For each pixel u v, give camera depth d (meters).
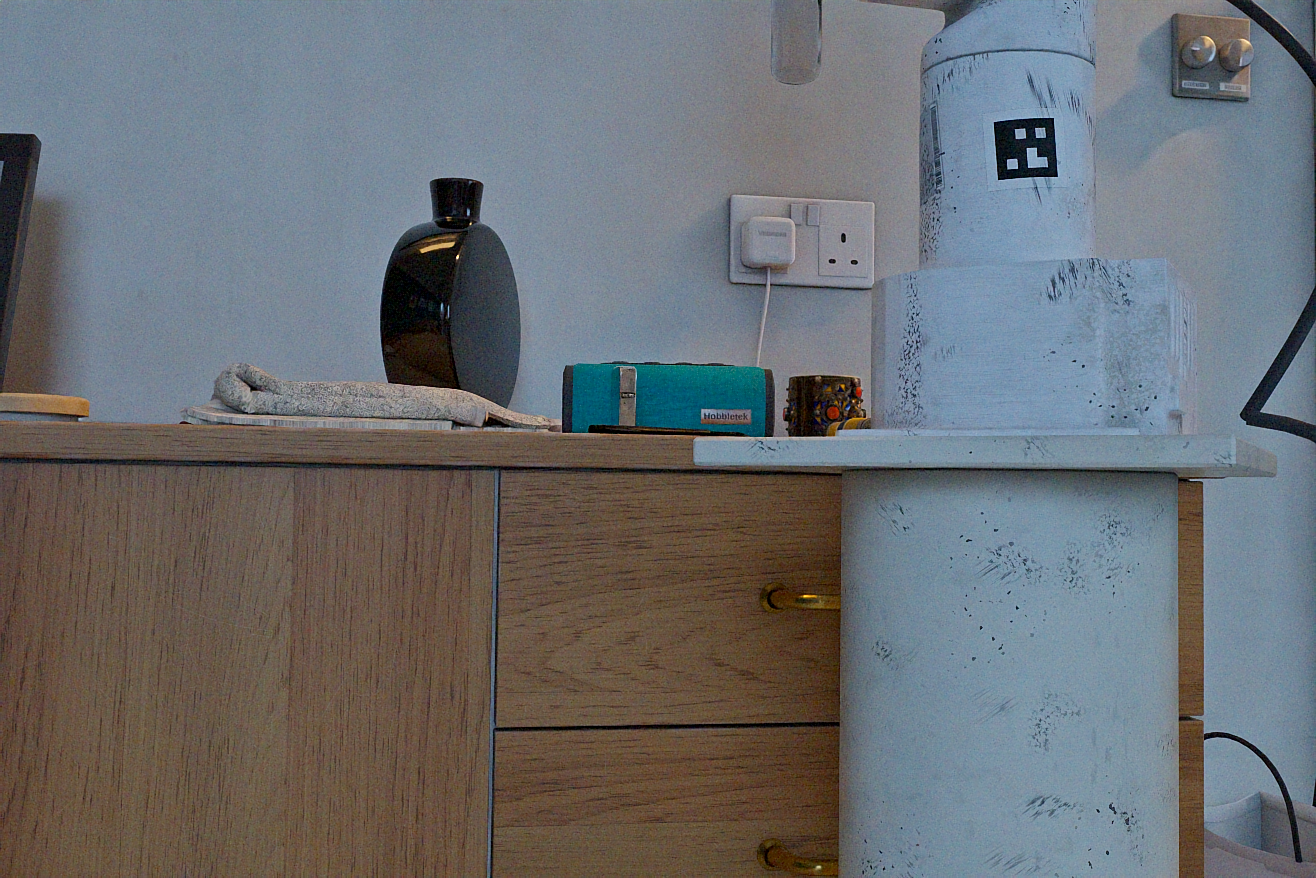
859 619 0.630
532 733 0.900
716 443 0.606
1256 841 1.396
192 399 1.283
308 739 0.875
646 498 0.921
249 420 0.879
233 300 1.294
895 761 0.605
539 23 1.357
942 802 0.589
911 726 0.600
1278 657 1.473
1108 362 0.586
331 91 1.318
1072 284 0.587
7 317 1.102
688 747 0.919
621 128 1.368
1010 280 0.599
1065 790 0.577
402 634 0.888
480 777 0.893
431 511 0.895
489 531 0.901
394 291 1.124
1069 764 0.578
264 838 0.867
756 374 1.137
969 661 0.586
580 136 1.360
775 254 1.349
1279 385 1.487
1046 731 0.578
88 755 0.851
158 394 1.278
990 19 0.632
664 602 0.920
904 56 1.425
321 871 0.873
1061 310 0.589
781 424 1.385
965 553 0.589
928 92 0.656
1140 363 0.583
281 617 0.875
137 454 0.852
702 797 0.919
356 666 0.882
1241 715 1.463
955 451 0.559
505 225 1.343
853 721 0.633
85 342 1.268
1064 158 0.628
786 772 0.930
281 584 0.876
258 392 0.897
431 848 0.886
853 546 0.638
